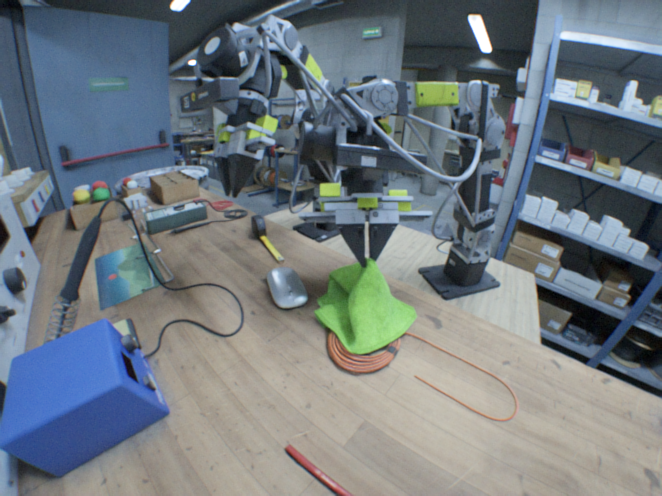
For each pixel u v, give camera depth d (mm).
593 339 1157
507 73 3081
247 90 330
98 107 1260
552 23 996
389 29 2026
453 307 424
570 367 285
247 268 489
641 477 128
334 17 2314
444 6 2100
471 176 459
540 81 1203
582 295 1133
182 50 3981
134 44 1271
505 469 176
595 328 1337
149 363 263
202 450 187
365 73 2390
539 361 304
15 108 844
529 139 1397
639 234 1051
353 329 330
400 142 5984
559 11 936
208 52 247
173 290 400
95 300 338
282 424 228
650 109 681
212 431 207
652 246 965
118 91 1334
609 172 878
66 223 596
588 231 1040
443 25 2612
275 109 3435
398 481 179
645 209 994
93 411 141
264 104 343
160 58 1484
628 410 201
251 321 363
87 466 137
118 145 1494
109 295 355
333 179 655
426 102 343
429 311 413
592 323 1389
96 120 1283
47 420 110
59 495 107
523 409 237
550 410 229
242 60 271
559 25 767
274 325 362
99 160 1405
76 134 1198
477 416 237
